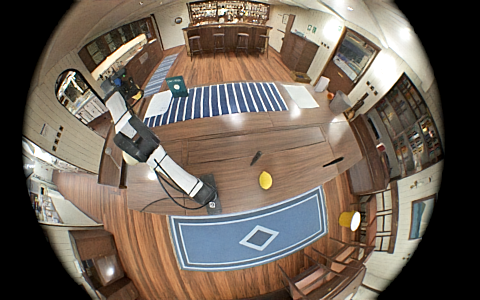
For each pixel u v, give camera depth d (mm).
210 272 744
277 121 677
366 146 892
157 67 2705
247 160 564
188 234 998
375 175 674
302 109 744
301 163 561
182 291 463
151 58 2352
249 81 849
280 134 637
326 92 915
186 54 3023
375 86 649
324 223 1015
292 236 992
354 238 705
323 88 842
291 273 677
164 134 613
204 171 532
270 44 3738
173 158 552
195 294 468
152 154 255
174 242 914
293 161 566
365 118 933
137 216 990
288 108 735
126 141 186
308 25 1466
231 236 1027
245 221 1120
